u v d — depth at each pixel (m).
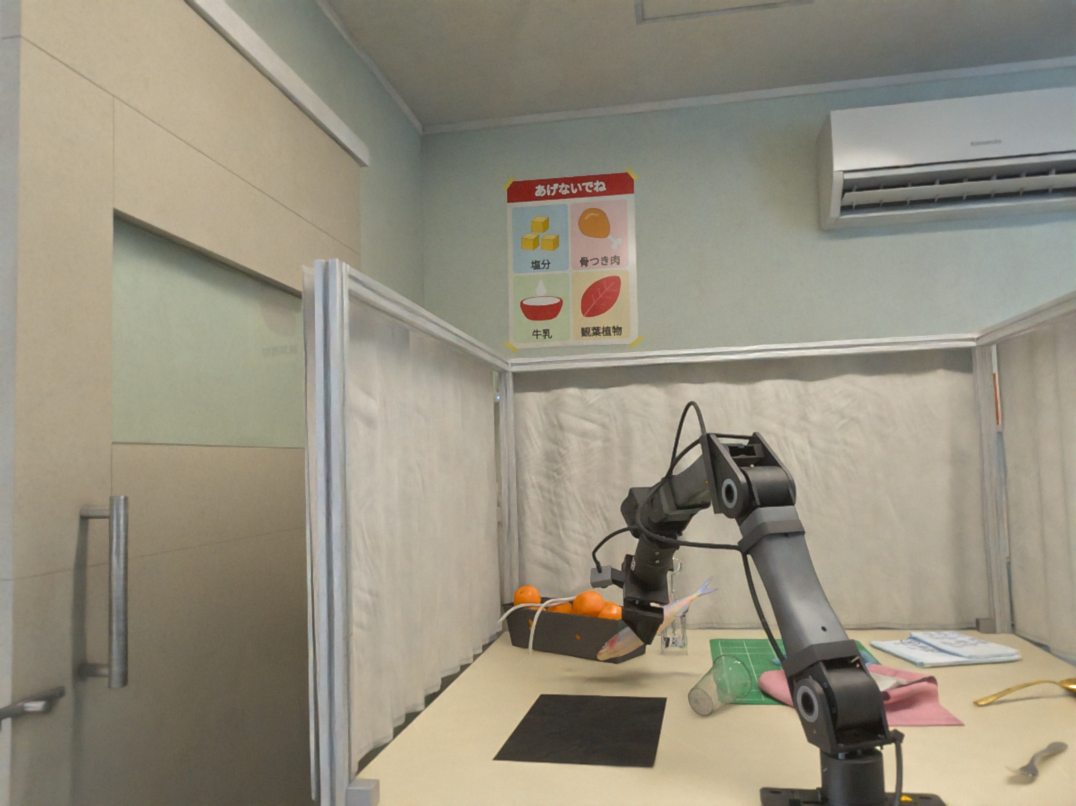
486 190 2.621
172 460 1.200
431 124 2.654
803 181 2.450
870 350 1.715
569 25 2.081
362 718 1.054
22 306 0.935
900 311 2.377
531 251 2.579
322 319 0.924
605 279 2.532
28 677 0.920
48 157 0.984
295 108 1.654
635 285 2.514
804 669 0.876
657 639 1.685
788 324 2.430
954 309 2.352
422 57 2.219
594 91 2.456
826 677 0.839
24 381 0.933
